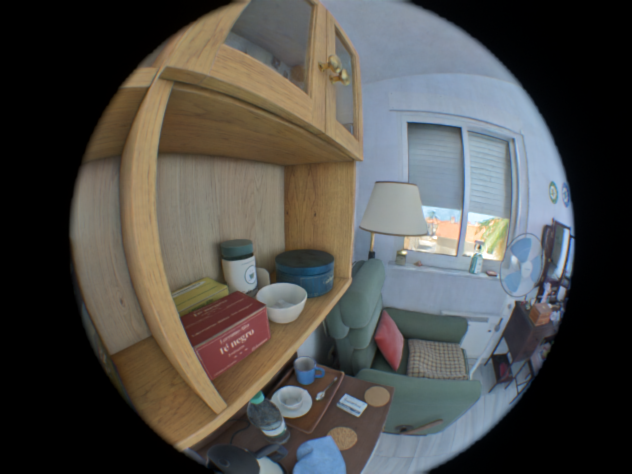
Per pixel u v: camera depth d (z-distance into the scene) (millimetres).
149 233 87
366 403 484
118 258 168
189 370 110
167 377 149
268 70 126
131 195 71
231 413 142
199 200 317
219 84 96
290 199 561
